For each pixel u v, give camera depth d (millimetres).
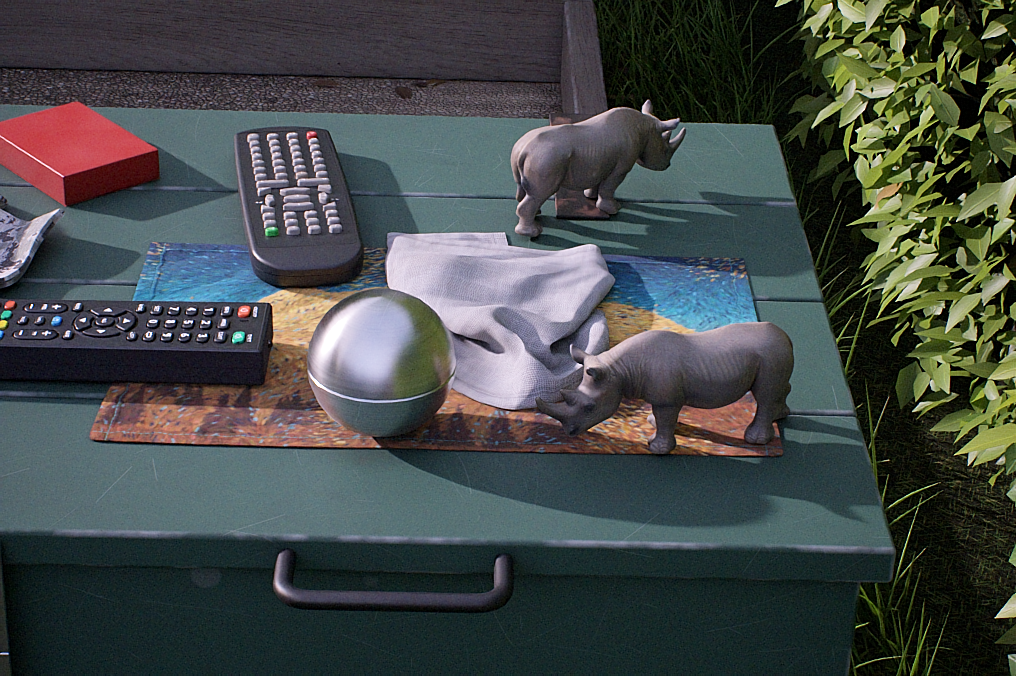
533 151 1288
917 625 1941
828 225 2630
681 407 1090
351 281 1250
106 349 1132
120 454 1088
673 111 2912
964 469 2167
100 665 1078
